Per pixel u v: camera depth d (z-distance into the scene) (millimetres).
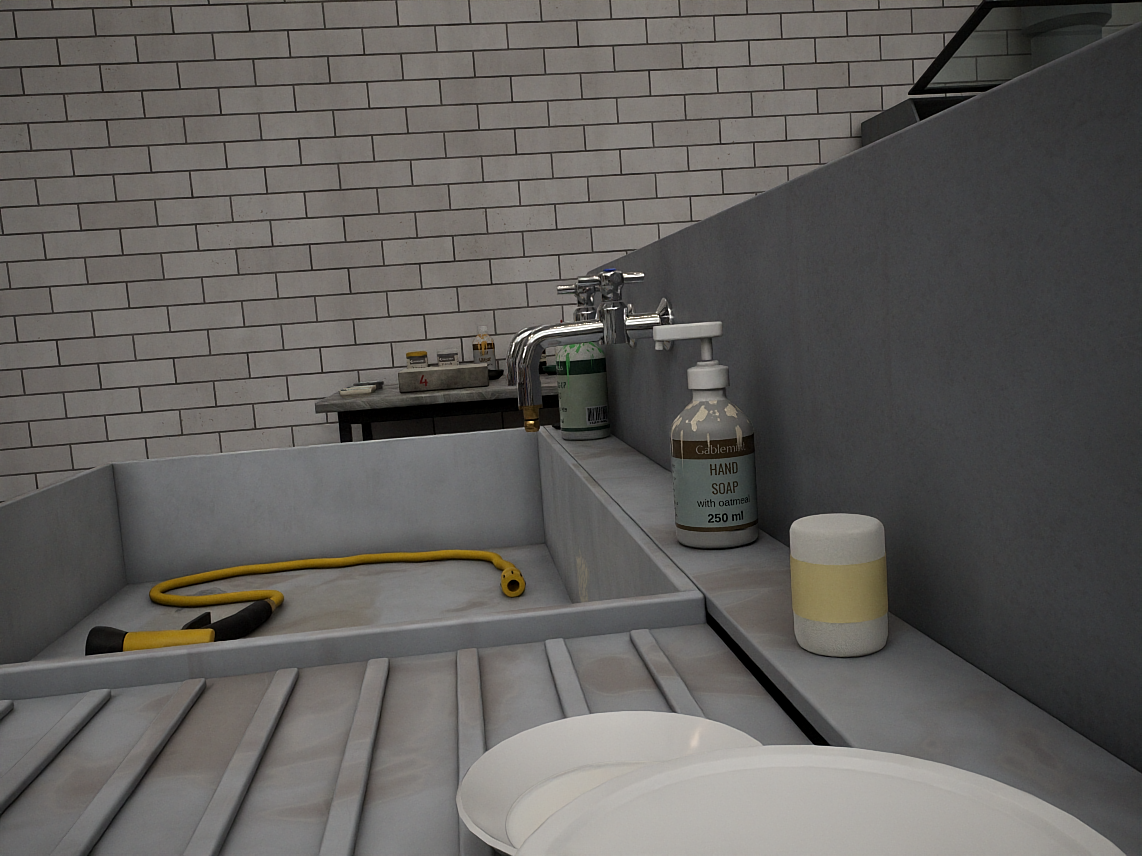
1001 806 189
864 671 446
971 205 415
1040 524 385
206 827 370
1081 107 340
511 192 3285
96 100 3093
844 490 581
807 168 3405
